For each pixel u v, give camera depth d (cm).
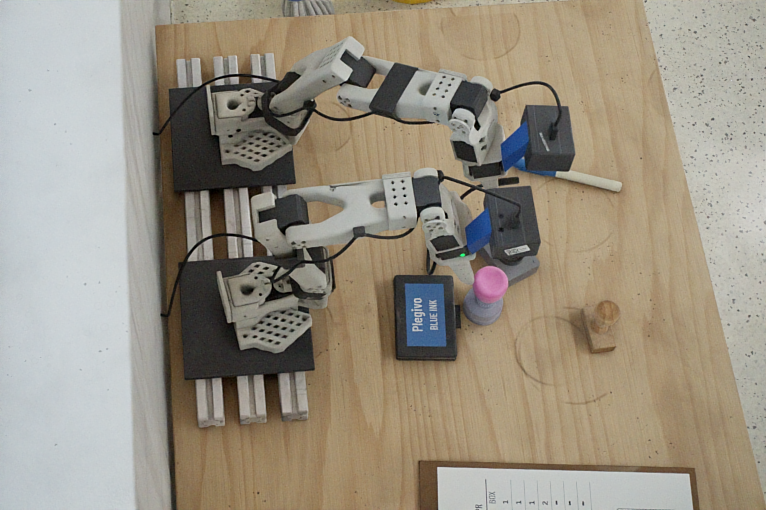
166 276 166.1
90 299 110.0
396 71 148.7
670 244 168.5
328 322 163.4
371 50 181.2
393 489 154.2
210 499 153.5
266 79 165.7
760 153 273.7
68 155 116.0
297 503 153.4
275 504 153.3
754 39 286.3
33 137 116.8
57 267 111.2
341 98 149.8
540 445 156.7
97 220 113.2
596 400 159.2
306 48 181.3
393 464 155.5
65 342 108.3
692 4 290.2
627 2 185.2
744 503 153.8
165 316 158.3
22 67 120.0
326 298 154.8
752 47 285.3
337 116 176.5
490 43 181.9
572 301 164.9
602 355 161.8
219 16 287.7
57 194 114.3
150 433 126.9
